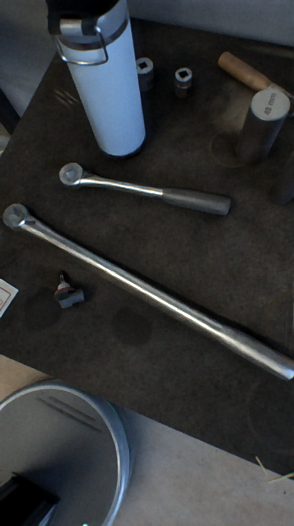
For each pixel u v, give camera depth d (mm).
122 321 444
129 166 509
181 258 461
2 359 1352
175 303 422
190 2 552
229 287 443
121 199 495
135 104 417
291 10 508
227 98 525
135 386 421
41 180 519
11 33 766
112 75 354
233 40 555
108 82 360
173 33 573
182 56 557
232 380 411
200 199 452
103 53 326
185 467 1179
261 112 396
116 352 435
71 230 490
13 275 480
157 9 584
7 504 858
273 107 397
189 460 1184
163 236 472
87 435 1002
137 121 446
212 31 586
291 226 457
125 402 417
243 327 427
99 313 451
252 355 392
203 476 1166
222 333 403
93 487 962
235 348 398
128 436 1087
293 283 436
